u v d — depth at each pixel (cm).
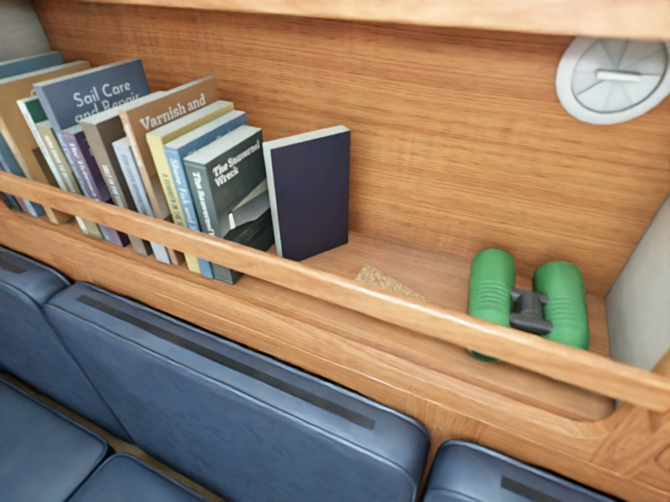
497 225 50.9
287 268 37.9
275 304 49.5
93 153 48.0
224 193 45.3
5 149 58.3
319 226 54.4
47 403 103.2
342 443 43.3
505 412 39.7
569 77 37.5
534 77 39.8
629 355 39.1
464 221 52.7
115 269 58.8
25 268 66.0
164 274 56.0
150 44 57.8
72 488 79.4
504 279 45.8
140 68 56.0
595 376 29.6
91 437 87.3
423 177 51.5
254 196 51.1
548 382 40.7
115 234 57.3
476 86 42.5
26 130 55.4
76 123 49.9
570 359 29.7
